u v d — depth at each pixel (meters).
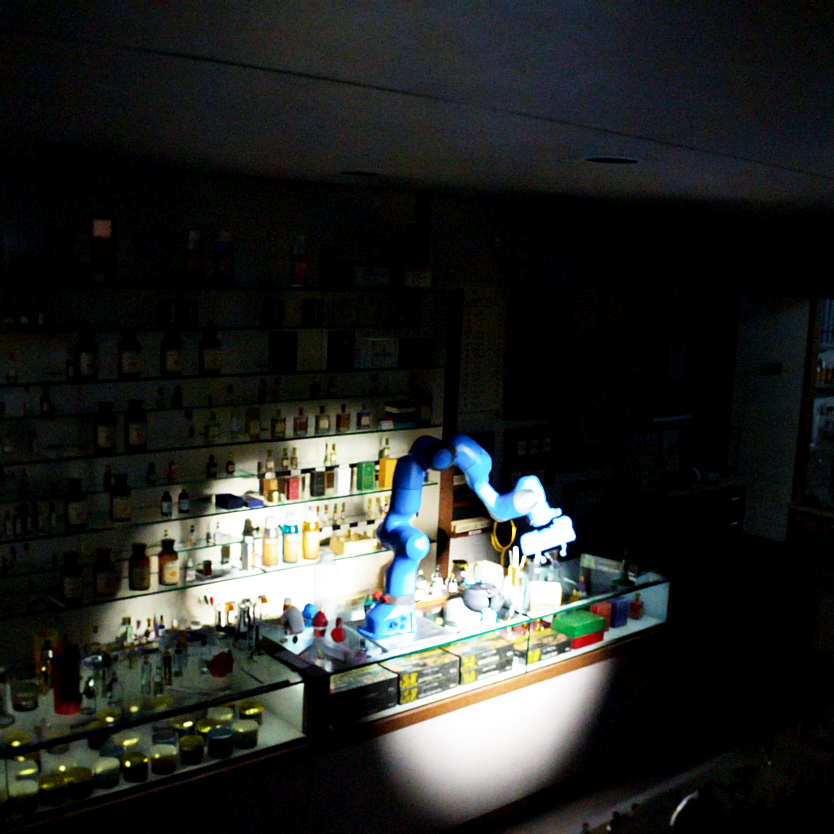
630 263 6.380
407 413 5.049
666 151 2.910
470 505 5.742
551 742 4.163
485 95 2.116
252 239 4.626
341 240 4.943
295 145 3.244
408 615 3.689
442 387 5.160
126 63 1.881
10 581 4.107
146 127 2.876
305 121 2.652
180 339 4.460
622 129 2.512
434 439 3.666
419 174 4.155
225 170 4.318
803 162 2.935
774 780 2.602
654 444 6.806
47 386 4.003
